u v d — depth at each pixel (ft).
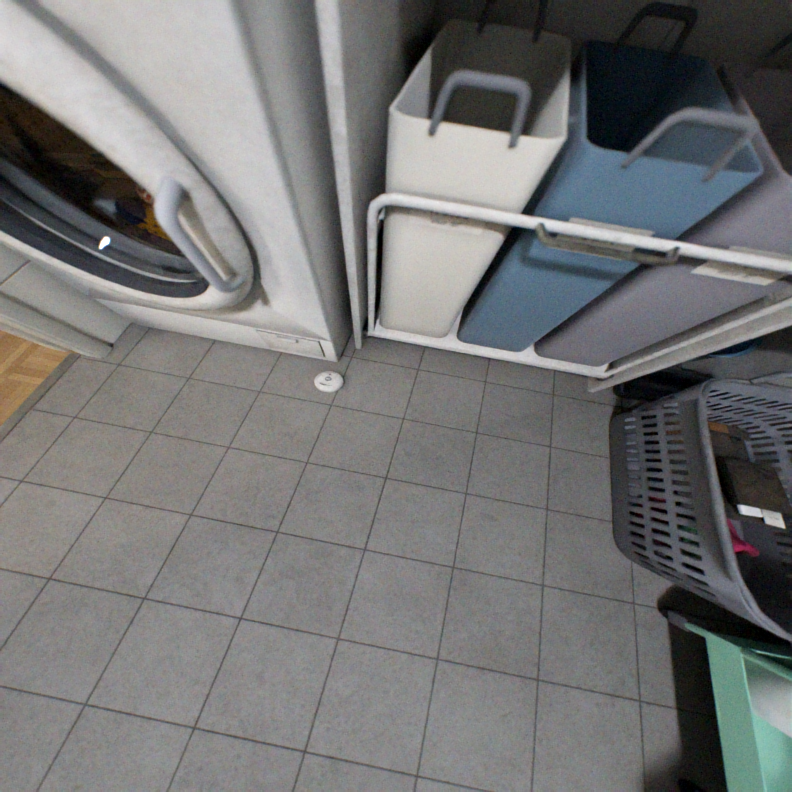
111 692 1.579
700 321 1.587
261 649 1.694
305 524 1.989
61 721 1.522
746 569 2.025
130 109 0.748
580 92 1.122
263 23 0.654
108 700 1.565
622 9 1.383
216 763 1.492
